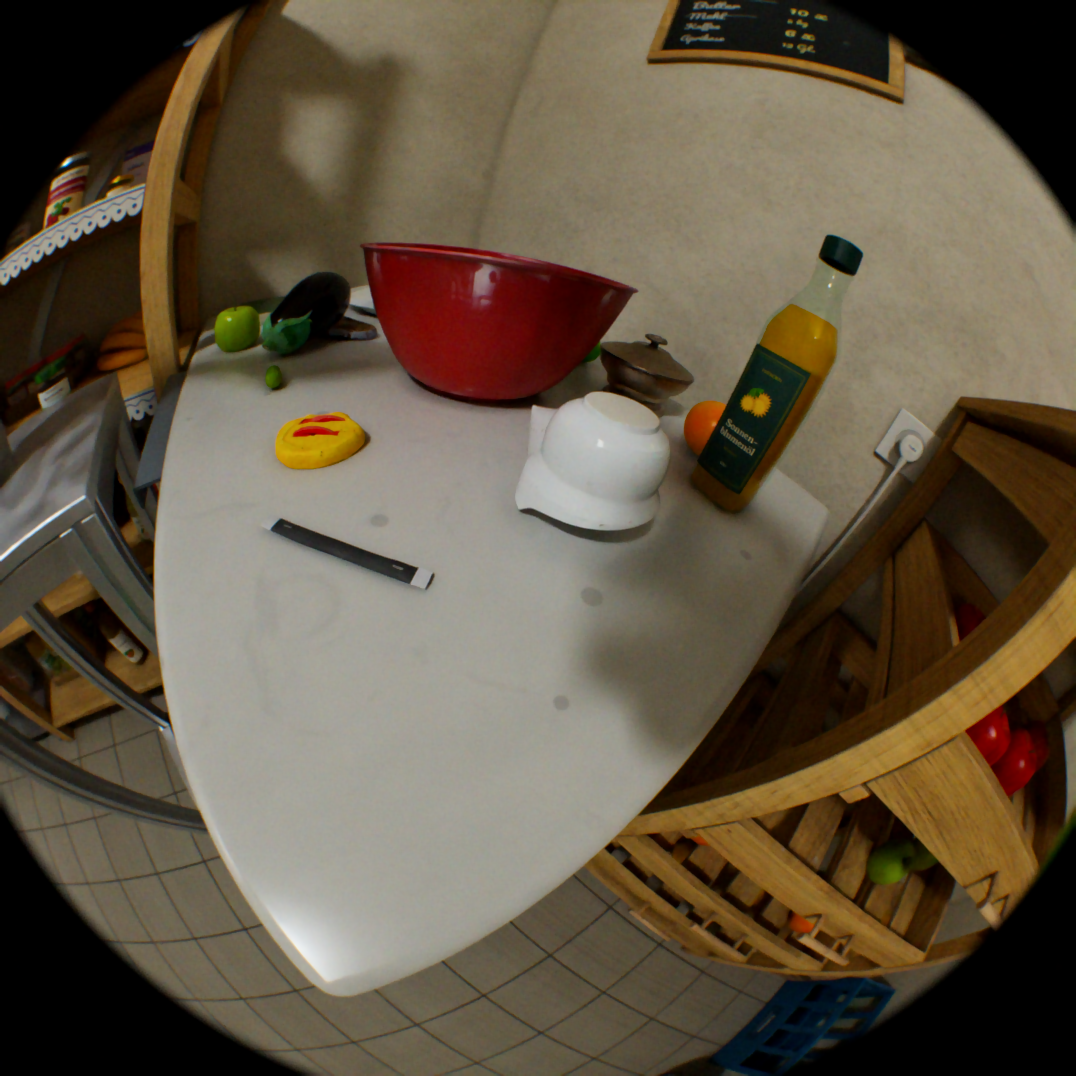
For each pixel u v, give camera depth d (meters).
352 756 0.116
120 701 0.354
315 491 0.218
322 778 0.105
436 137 0.543
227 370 0.323
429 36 0.248
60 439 0.127
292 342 0.356
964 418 0.256
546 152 0.577
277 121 0.283
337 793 0.103
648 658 0.186
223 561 0.159
